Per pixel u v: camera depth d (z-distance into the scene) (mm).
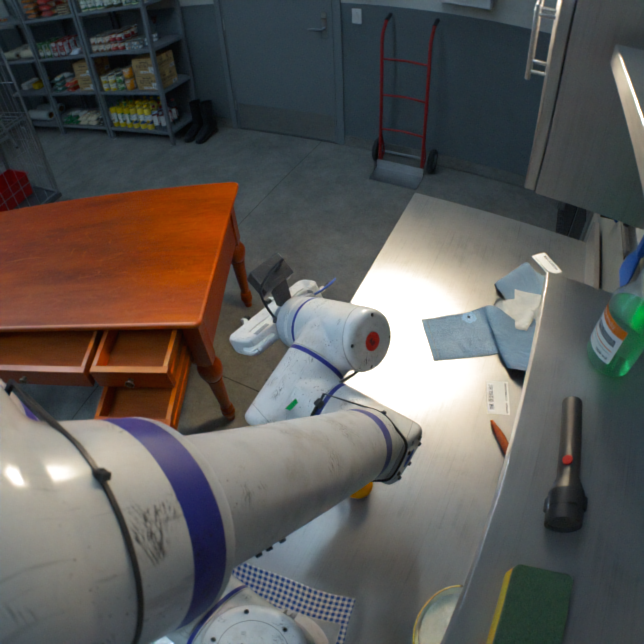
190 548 193
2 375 1517
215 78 3802
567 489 406
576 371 545
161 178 3617
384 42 2957
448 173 3444
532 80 2672
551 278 656
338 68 3262
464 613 373
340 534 921
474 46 2690
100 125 4261
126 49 3373
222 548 214
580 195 629
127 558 158
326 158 3648
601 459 462
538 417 507
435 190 3288
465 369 1180
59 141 4474
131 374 1473
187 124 4312
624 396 513
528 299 1301
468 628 362
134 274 1692
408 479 995
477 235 1534
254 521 271
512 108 2898
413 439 614
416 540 902
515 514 434
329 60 3250
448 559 868
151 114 3904
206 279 1649
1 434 149
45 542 127
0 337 1683
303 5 2964
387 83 3202
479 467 1000
